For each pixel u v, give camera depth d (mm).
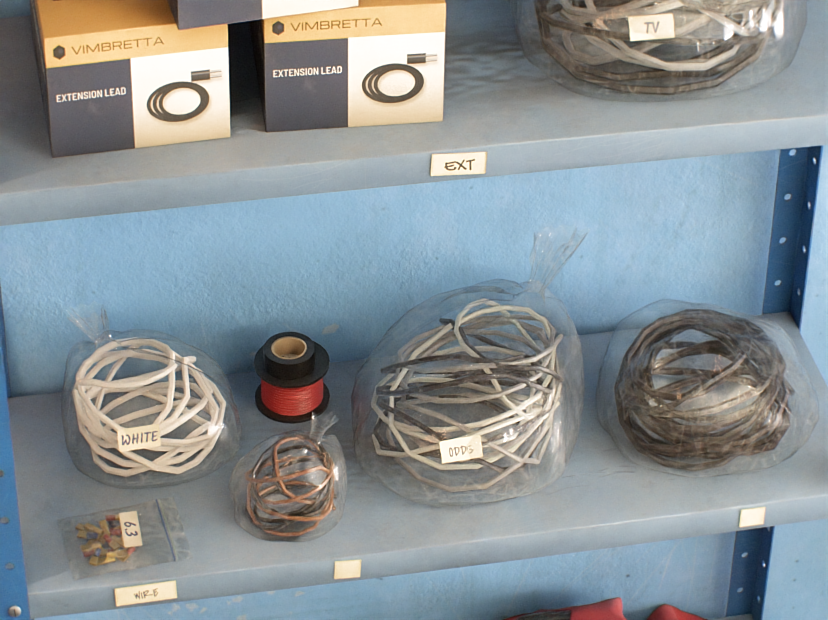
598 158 2064
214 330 2473
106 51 1967
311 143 2034
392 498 2323
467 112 2078
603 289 2543
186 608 2672
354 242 2448
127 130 2012
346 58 2017
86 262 2397
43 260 2386
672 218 2510
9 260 2378
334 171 2019
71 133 2001
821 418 2431
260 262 2439
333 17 1994
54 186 1976
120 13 1981
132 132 2014
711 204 2510
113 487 2329
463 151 2033
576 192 2468
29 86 2105
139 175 1991
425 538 2277
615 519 2302
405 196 2430
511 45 2173
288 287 2462
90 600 2223
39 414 2418
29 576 2223
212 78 2004
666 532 2318
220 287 2446
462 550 2279
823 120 2089
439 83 2044
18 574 2186
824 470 2364
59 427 2402
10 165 2001
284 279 2456
